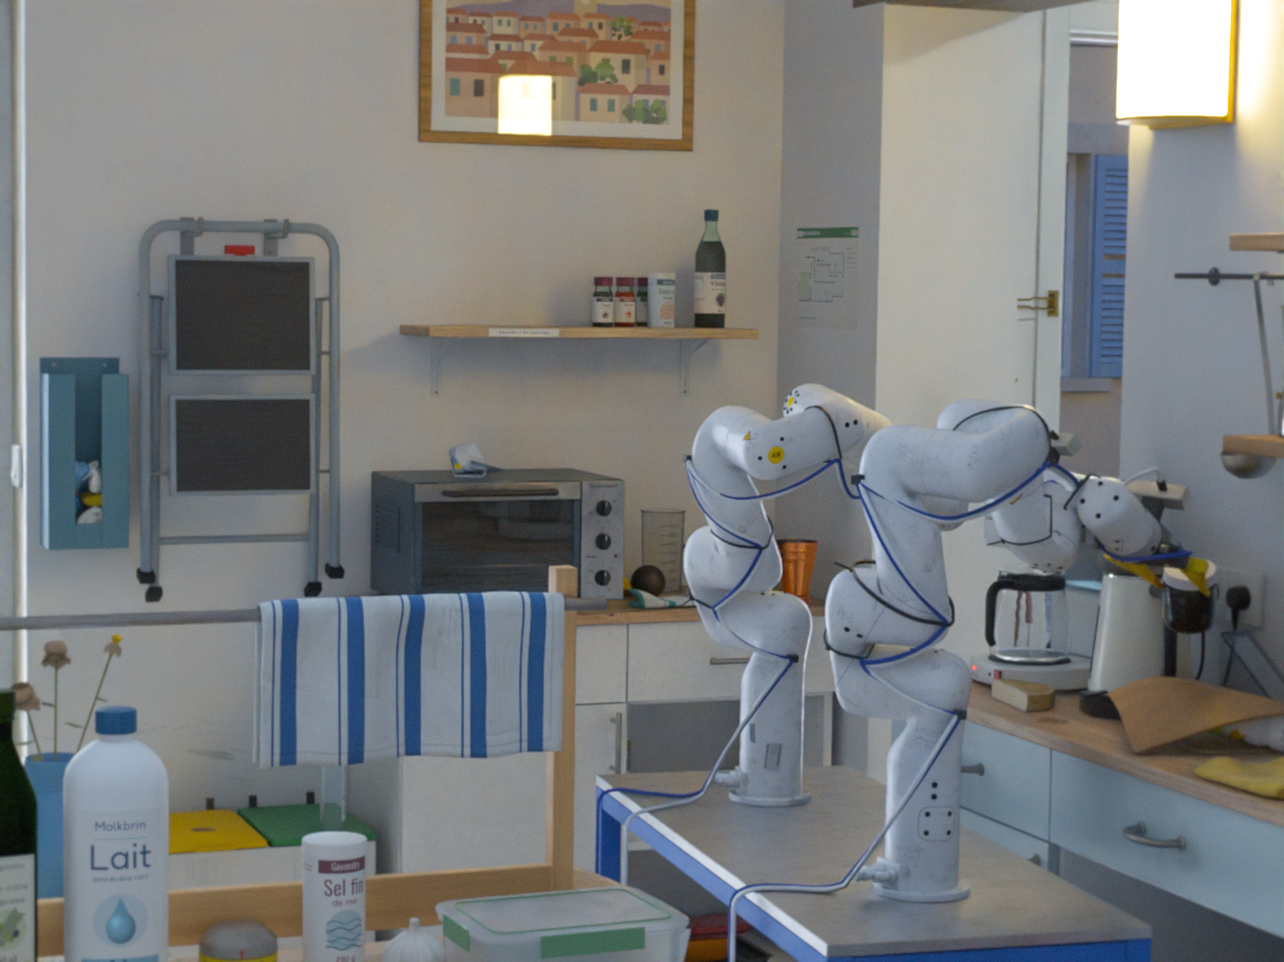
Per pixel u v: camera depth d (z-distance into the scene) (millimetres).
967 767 3937
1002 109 5307
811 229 5518
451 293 5406
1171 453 4260
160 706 5250
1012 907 3264
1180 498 3556
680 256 5589
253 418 5133
